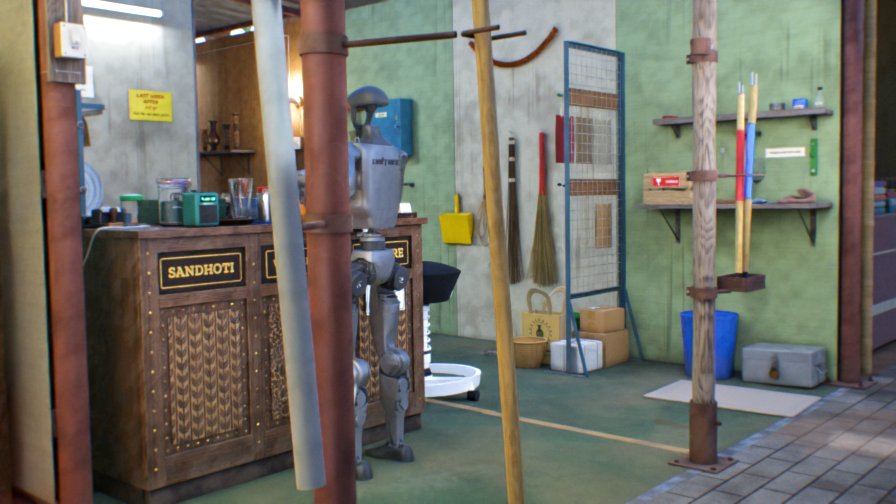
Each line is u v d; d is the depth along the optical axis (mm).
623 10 4955
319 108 1722
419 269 3555
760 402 3909
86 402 2555
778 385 4287
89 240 2835
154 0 5708
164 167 5797
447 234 5870
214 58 7552
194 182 5968
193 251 2787
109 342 2788
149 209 3106
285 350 1502
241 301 2927
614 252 5084
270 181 1500
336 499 1772
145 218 3129
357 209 2966
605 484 2885
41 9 2455
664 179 4576
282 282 1495
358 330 3327
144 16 5659
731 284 3062
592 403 3986
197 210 2798
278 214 1494
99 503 2784
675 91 4777
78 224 2521
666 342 4900
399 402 3157
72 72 2473
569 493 2805
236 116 7168
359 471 2964
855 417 3668
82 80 2495
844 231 4235
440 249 5970
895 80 6842
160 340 2699
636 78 4927
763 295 4523
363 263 3002
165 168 5802
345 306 1763
